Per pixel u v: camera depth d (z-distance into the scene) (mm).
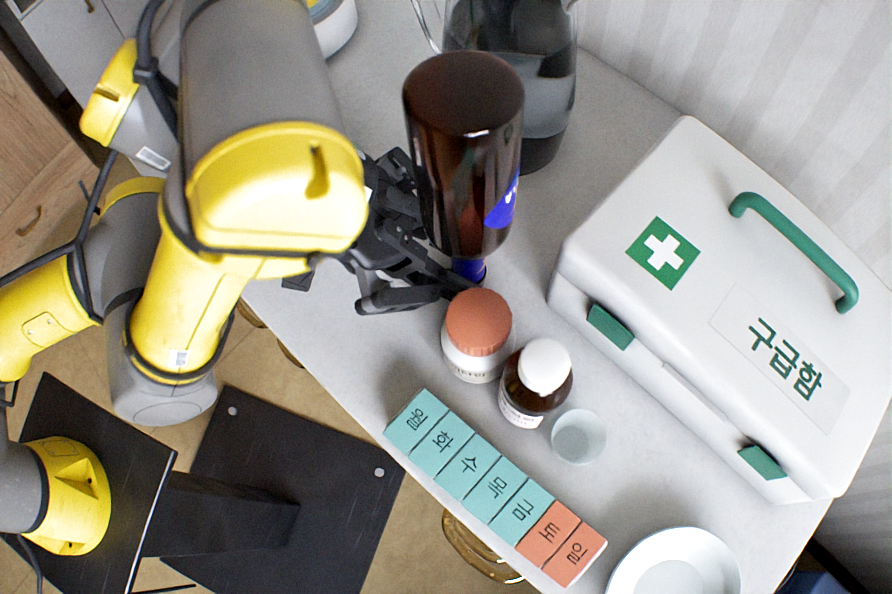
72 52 1187
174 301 239
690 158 381
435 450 388
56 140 1180
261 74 171
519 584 1042
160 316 251
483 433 416
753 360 323
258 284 470
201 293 233
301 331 452
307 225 179
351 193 174
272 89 169
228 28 181
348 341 447
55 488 395
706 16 406
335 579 1047
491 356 385
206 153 162
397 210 387
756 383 318
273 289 467
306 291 439
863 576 858
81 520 416
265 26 184
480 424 418
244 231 168
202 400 328
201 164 161
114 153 312
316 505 1107
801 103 393
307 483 1125
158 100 226
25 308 335
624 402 419
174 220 197
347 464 1138
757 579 357
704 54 443
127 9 1241
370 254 358
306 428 1169
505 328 363
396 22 585
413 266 391
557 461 405
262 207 161
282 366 1236
